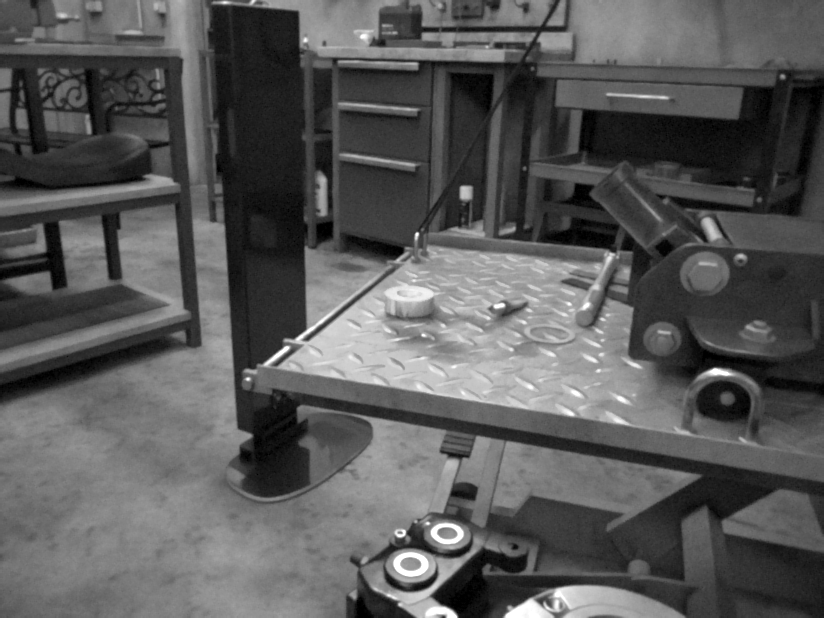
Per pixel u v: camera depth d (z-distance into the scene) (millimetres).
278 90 1408
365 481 1525
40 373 1991
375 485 1512
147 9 4551
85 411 1789
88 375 1986
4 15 2224
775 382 729
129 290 2310
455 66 2627
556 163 2686
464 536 573
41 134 2295
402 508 1437
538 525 1311
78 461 1572
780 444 612
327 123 3283
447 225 2958
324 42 3225
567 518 1288
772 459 570
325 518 1400
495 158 2603
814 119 2292
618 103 2237
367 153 3231
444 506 1273
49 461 1570
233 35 1281
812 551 1169
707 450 584
